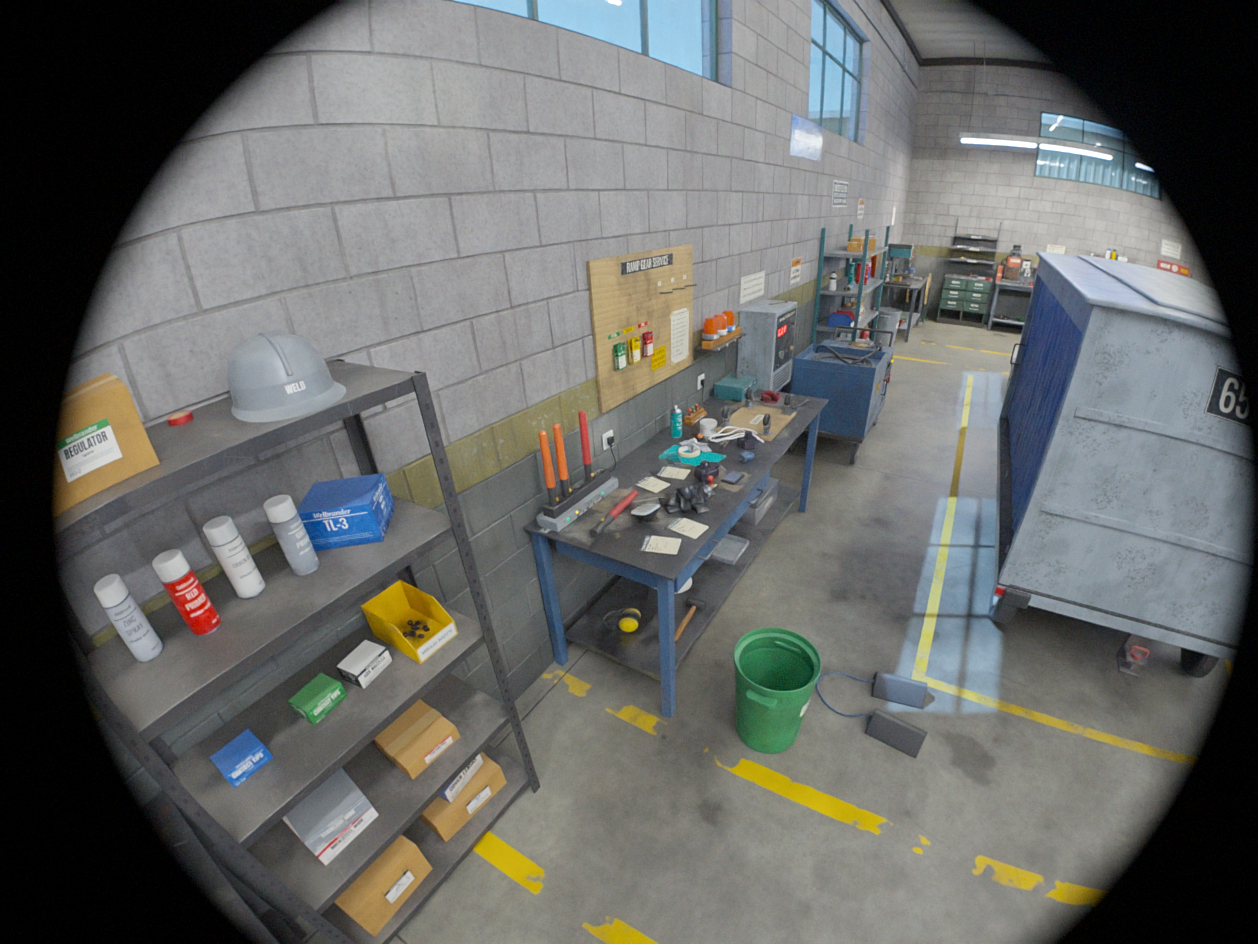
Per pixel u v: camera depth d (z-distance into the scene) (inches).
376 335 57.83
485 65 58.77
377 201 53.35
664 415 122.77
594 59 73.79
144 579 42.29
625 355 98.42
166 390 40.82
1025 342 149.60
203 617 39.99
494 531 83.03
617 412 105.12
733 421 124.19
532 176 70.91
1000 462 135.96
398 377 46.71
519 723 74.36
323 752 48.90
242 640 40.22
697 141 105.15
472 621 65.53
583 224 82.67
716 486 98.68
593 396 96.92
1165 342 63.73
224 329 43.90
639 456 111.27
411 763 62.72
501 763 82.82
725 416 118.58
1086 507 80.06
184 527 44.84
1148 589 79.59
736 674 84.41
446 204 60.70
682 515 90.08
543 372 83.69
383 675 57.90
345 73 45.24
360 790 61.74
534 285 77.18
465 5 53.20
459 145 59.65
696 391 134.95
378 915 59.28
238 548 43.03
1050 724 88.16
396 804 60.31
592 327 91.19
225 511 48.03
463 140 59.88
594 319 90.22
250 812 42.66
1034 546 87.64
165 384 40.63
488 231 67.29
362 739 50.70
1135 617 82.75
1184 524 72.19
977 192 342.25
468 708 73.21
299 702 51.49
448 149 58.57
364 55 46.16
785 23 126.69
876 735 88.97
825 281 217.48
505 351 75.64
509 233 70.40
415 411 65.10
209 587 46.36
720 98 108.38
